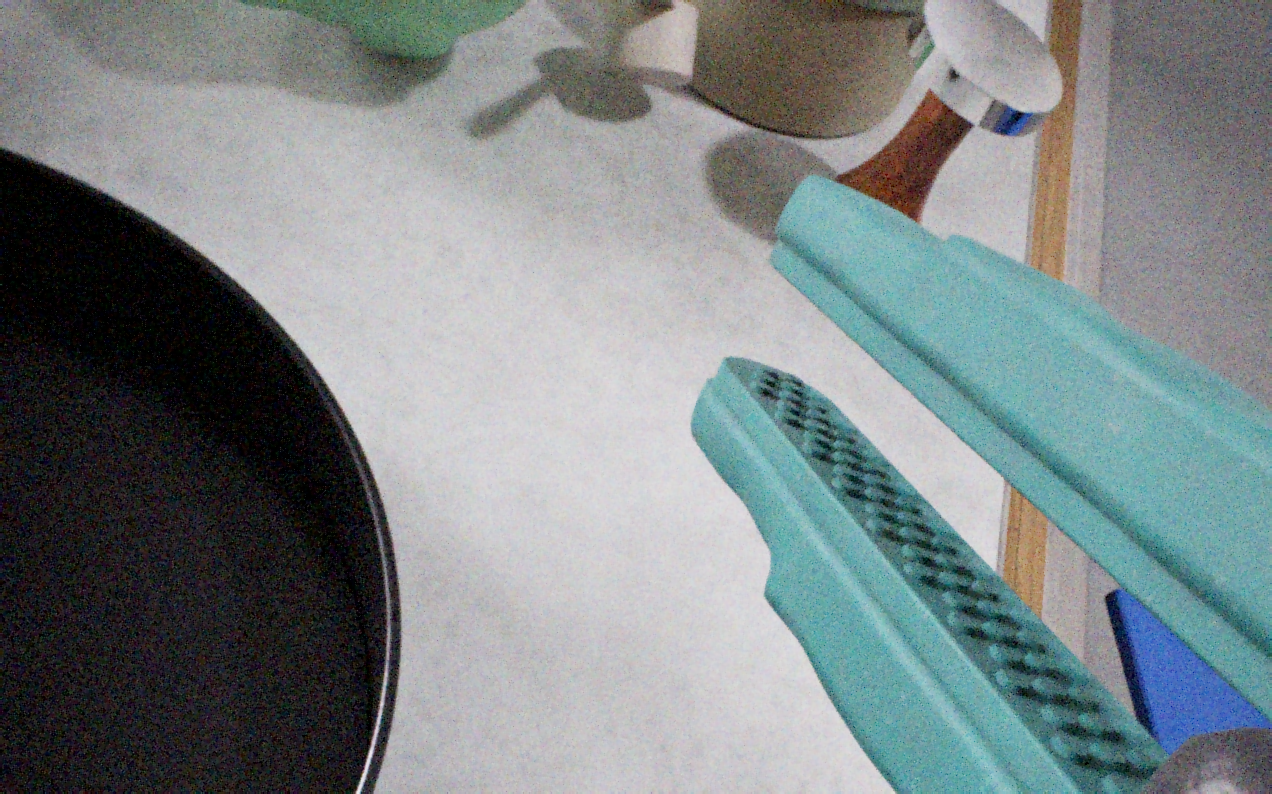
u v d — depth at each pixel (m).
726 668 0.368
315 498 0.337
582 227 0.425
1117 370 0.086
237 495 0.332
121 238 0.303
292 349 0.294
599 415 0.392
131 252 0.306
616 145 0.448
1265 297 1.837
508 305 0.398
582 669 0.351
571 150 0.439
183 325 0.322
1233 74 2.092
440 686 0.334
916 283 0.109
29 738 0.288
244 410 0.340
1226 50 2.119
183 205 0.371
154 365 0.338
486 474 0.368
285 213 0.383
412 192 0.404
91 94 0.376
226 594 0.319
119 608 0.308
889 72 0.469
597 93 0.456
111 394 0.332
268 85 0.402
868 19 0.437
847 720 0.106
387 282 0.385
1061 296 0.104
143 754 0.295
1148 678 0.569
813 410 0.139
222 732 0.304
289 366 0.298
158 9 0.400
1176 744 0.557
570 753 0.339
